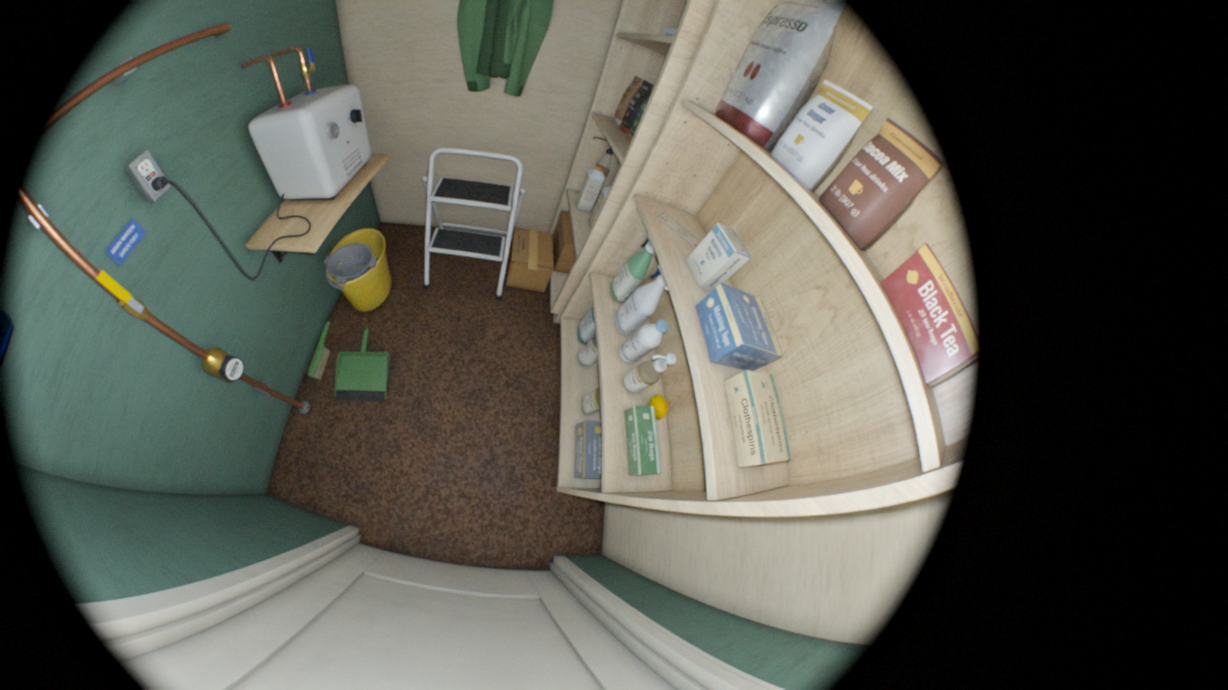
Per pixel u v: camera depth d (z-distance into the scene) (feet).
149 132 0.695
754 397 0.933
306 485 2.755
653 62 2.029
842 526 0.458
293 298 3.038
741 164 1.406
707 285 1.477
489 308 4.357
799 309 1.016
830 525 0.529
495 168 3.985
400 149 3.776
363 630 1.027
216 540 1.046
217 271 1.778
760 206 1.287
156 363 1.225
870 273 0.331
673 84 1.211
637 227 2.378
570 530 2.817
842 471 0.569
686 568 1.404
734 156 1.444
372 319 4.058
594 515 2.920
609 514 2.813
